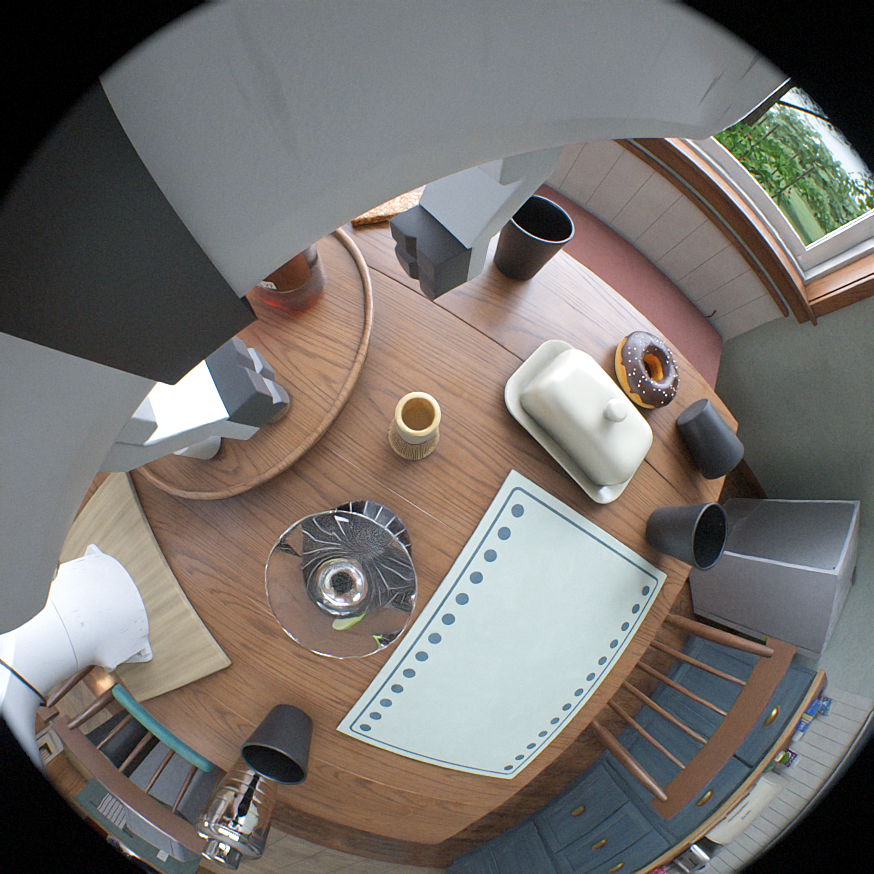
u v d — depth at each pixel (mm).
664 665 1172
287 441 272
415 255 63
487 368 341
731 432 309
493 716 311
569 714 323
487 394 339
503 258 323
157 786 335
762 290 522
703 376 753
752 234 415
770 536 792
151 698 245
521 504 331
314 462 312
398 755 296
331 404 279
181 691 260
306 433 274
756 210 378
